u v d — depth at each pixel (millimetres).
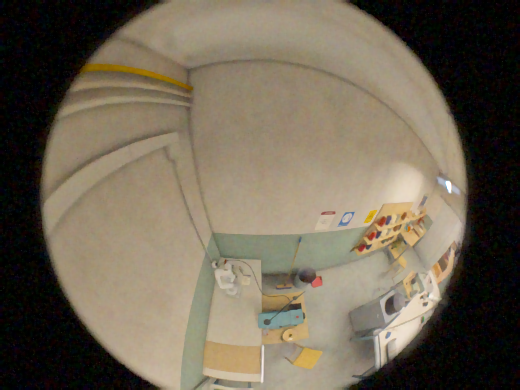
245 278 1380
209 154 891
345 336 685
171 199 640
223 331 748
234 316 930
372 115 598
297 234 1383
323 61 366
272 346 878
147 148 373
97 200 167
